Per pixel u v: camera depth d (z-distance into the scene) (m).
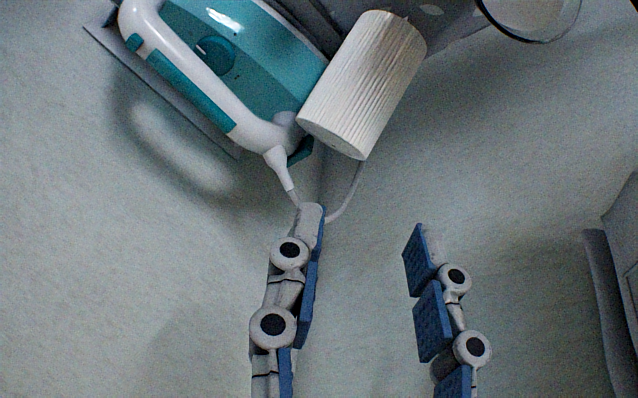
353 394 0.326
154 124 0.368
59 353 0.194
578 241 0.254
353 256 0.457
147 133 0.355
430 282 0.122
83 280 0.241
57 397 0.171
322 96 0.264
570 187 0.289
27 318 0.181
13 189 0.203
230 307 0.362
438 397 0.100
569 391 0.181
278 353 0.090
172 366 0.277
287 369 0.086
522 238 0.304
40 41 0.247
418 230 0.145
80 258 0.246
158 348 0.274
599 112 0.295
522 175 0.344
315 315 0.436
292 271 0.116
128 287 0.275
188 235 0.354
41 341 0.184
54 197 0.241
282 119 0.314
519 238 0.306
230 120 0.255
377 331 0.358
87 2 0.316
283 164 0.293
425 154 0.482
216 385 0.305
